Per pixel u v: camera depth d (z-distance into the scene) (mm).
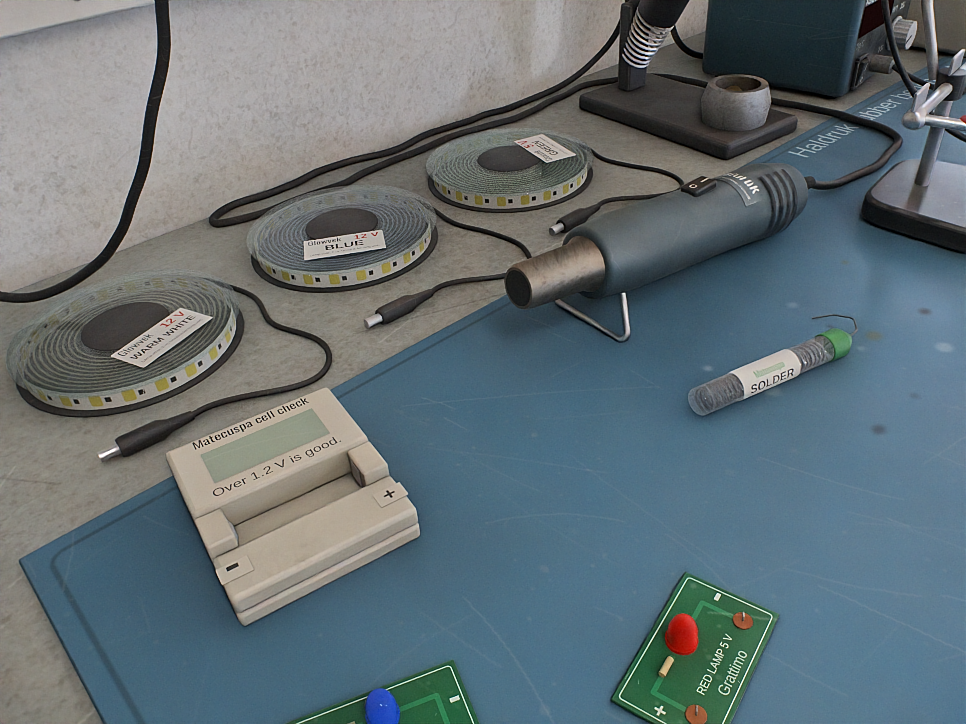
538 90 756
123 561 317
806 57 665
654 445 349
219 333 447
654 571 296
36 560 320
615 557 302
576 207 545
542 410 373
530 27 716
